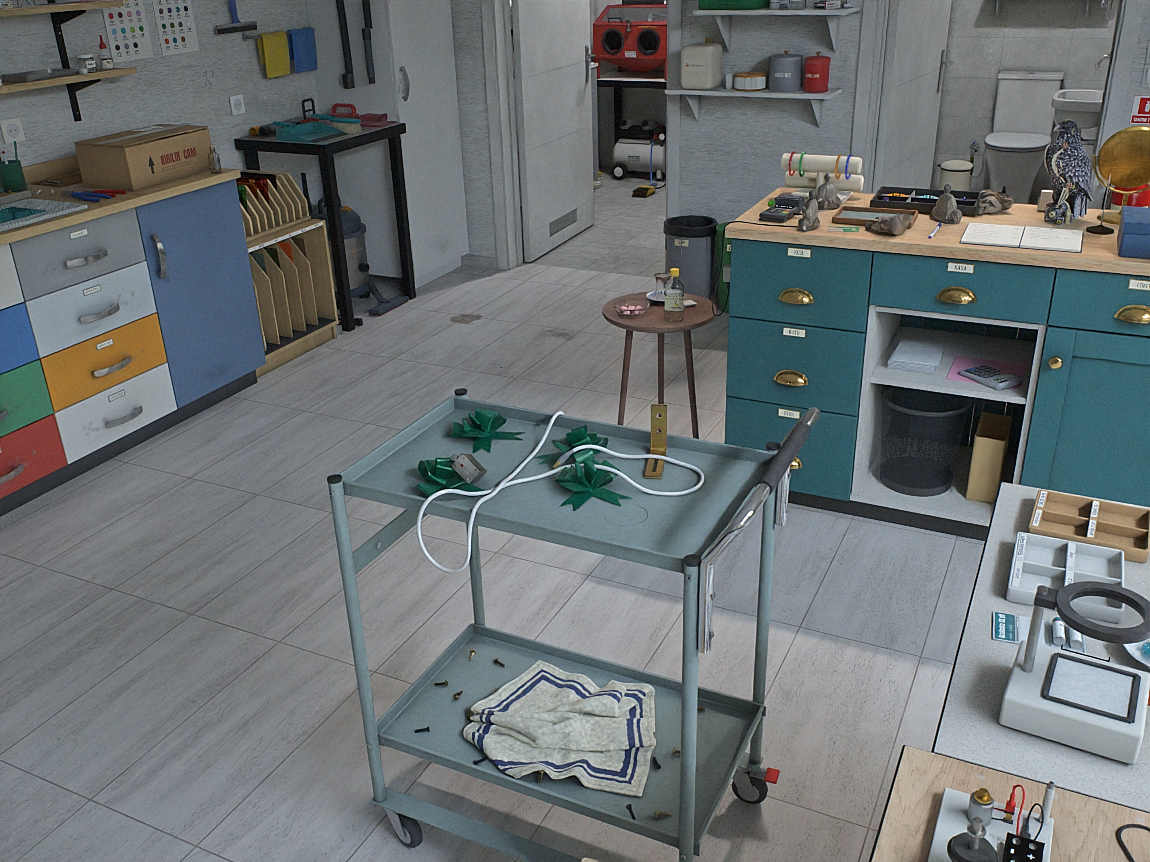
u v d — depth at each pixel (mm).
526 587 2966
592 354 4608
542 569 3048
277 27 4935
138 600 2967
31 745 2435
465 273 5794
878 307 2925
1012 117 6714
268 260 4515
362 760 2357
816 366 3057
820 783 2250
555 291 5448
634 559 1594
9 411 3323
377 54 5006
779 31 4685
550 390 4255
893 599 2858
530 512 1740
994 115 6778
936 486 3154
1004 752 1230
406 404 4171
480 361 4573
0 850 2152
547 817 2187
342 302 4920
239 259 4121
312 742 2415
